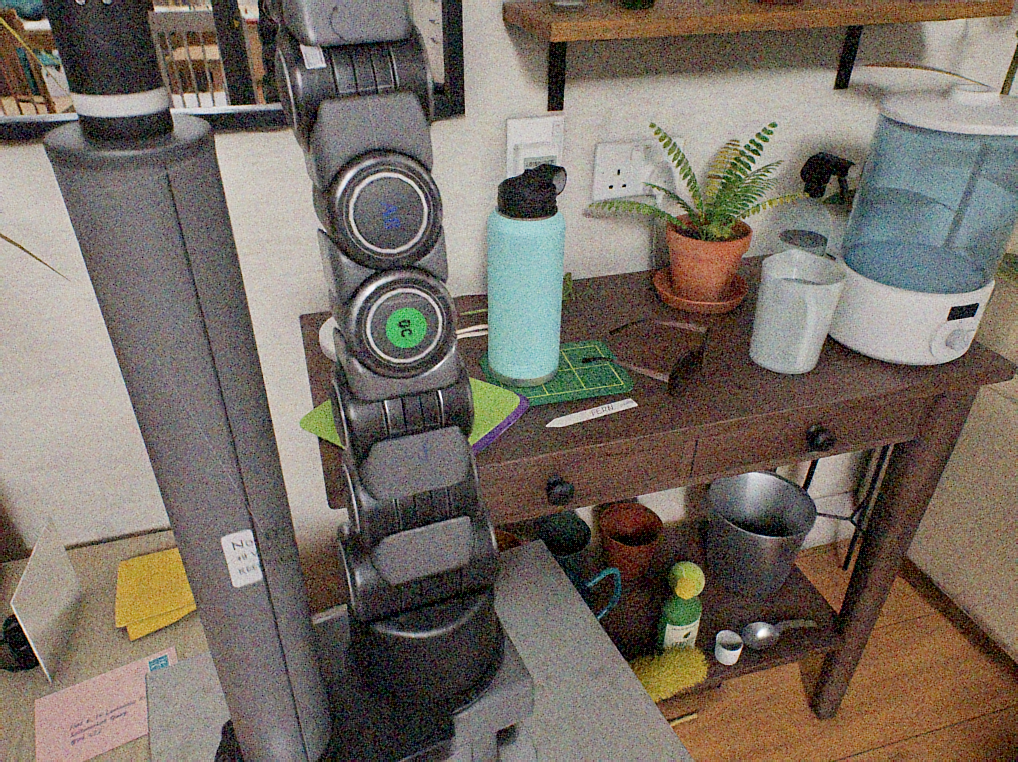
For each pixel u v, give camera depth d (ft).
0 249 3.186
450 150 3.516
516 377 3.056
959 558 4.783
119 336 0.915
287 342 3.785
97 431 3.740
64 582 3.386
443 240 1.241
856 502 5.863
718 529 4.502
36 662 3.226
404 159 1.152
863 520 5.452
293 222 3.478
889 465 3.769
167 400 0.952
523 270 2.794
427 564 1.460
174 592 3.491
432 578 1.488
